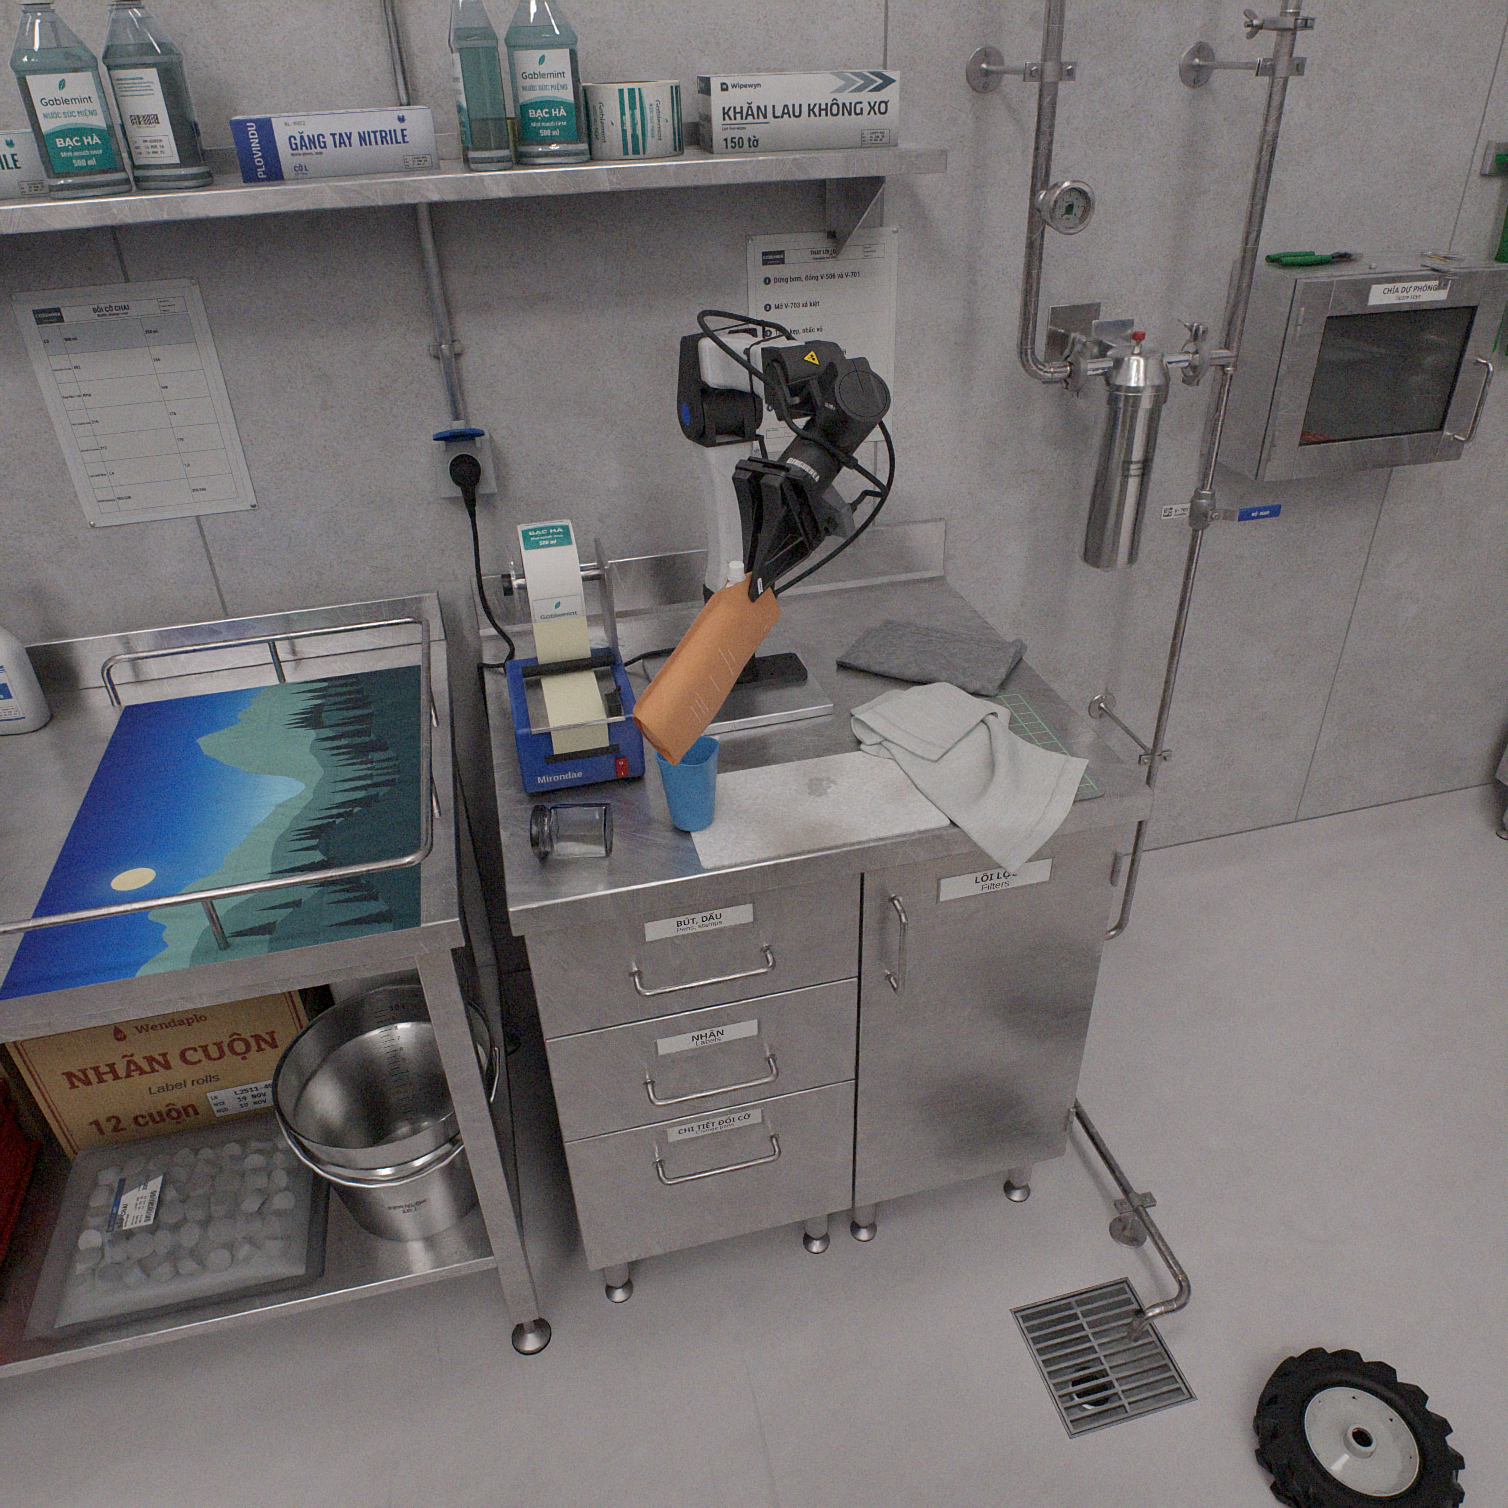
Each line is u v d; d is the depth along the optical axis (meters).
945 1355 1.644
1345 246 1.853
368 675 1.655
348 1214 1.614
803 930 1.362
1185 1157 1.923
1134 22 1.591
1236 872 2.557
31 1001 1.110
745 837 1.292
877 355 1.750
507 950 2.180
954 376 1.803
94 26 1.304
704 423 1.355
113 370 1.496
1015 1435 1.545
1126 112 1.654
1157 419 1.663
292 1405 1.602
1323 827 2.590
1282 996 2.236
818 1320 1.696
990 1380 1.611
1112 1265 1.757
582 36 1.436
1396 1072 2.063
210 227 1.442
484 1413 1.589
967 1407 1.579
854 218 1.554
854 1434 1.553
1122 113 1.653
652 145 1.364
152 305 1.468
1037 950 1.487
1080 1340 1.770
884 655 1.631
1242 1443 1.524
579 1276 1.767
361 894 1.226
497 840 2.043
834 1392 1.603
